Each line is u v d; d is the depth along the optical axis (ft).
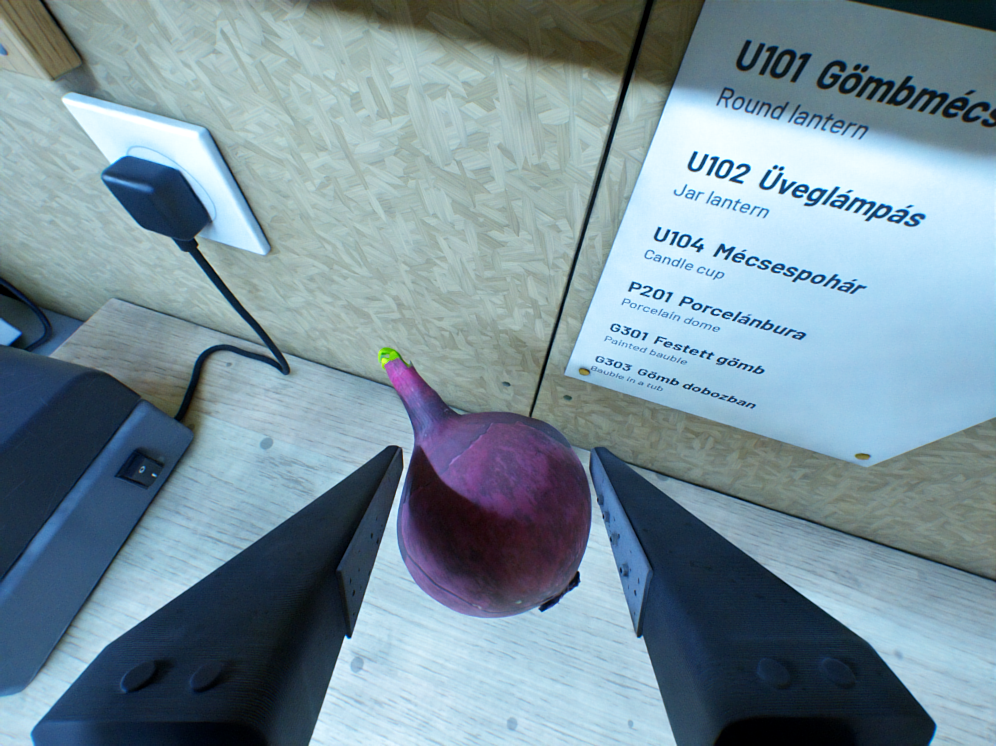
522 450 0.444
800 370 0.749
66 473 0.889
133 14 0.587
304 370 1.374
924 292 0.561
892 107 0.415
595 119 0.517
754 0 0.384
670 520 0.349
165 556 1.074
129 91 0.702
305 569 0.289
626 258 0.665
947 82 0.389
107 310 1.437
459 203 0.686
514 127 0.556
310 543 0.315
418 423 0.504
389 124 0.607
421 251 0.807
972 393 0.674
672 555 0.308
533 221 0.670
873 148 0.448
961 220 0.478
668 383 0.899
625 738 0.955
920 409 0.737
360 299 1.010
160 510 1.129
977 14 0.349
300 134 0.669
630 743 0.951
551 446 0.462
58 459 0.866
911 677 1.055
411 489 0.465
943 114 0.408
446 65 0.518
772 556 1.181
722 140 0.486
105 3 0.586
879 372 0.697
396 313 1.013
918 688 1.044
